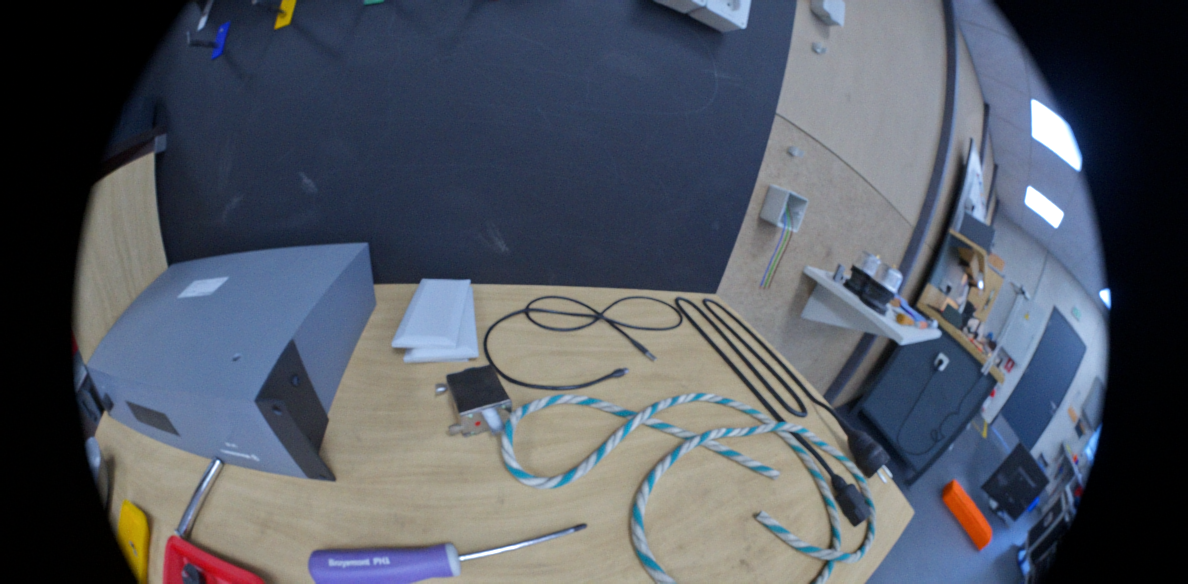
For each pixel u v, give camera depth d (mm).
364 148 290
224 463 121
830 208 661
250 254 238
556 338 376
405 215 361
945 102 486
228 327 141
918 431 1102
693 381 355
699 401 327
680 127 393
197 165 157
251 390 113
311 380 186
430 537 159
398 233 371
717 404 327
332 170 287
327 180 292
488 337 351
